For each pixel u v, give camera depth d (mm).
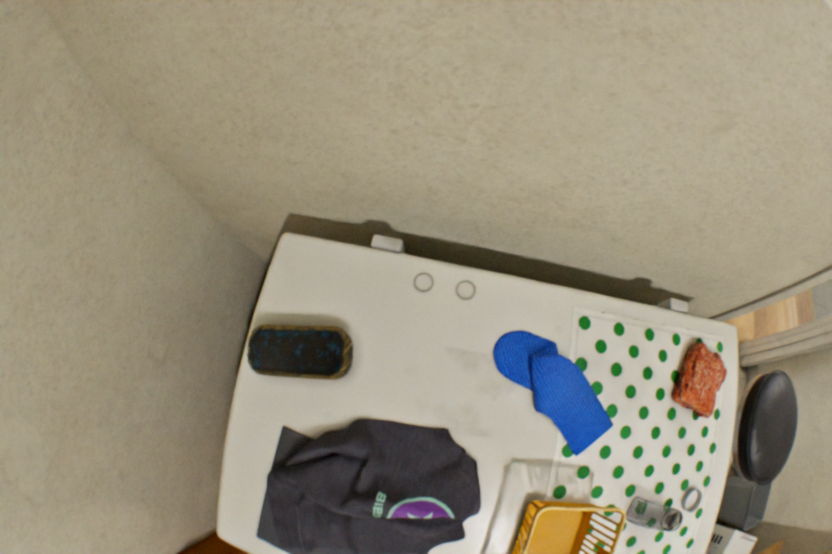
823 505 387
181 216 639
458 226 603
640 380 450
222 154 480
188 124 397
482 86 299
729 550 524
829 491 394
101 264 404
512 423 428
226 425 944
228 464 381
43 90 145
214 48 258
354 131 400
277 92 337
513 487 397
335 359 413
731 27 134
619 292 734
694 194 351
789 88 143
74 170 286
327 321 465
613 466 405
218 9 206
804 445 689
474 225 587
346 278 487
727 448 405
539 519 377
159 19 193
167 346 644
